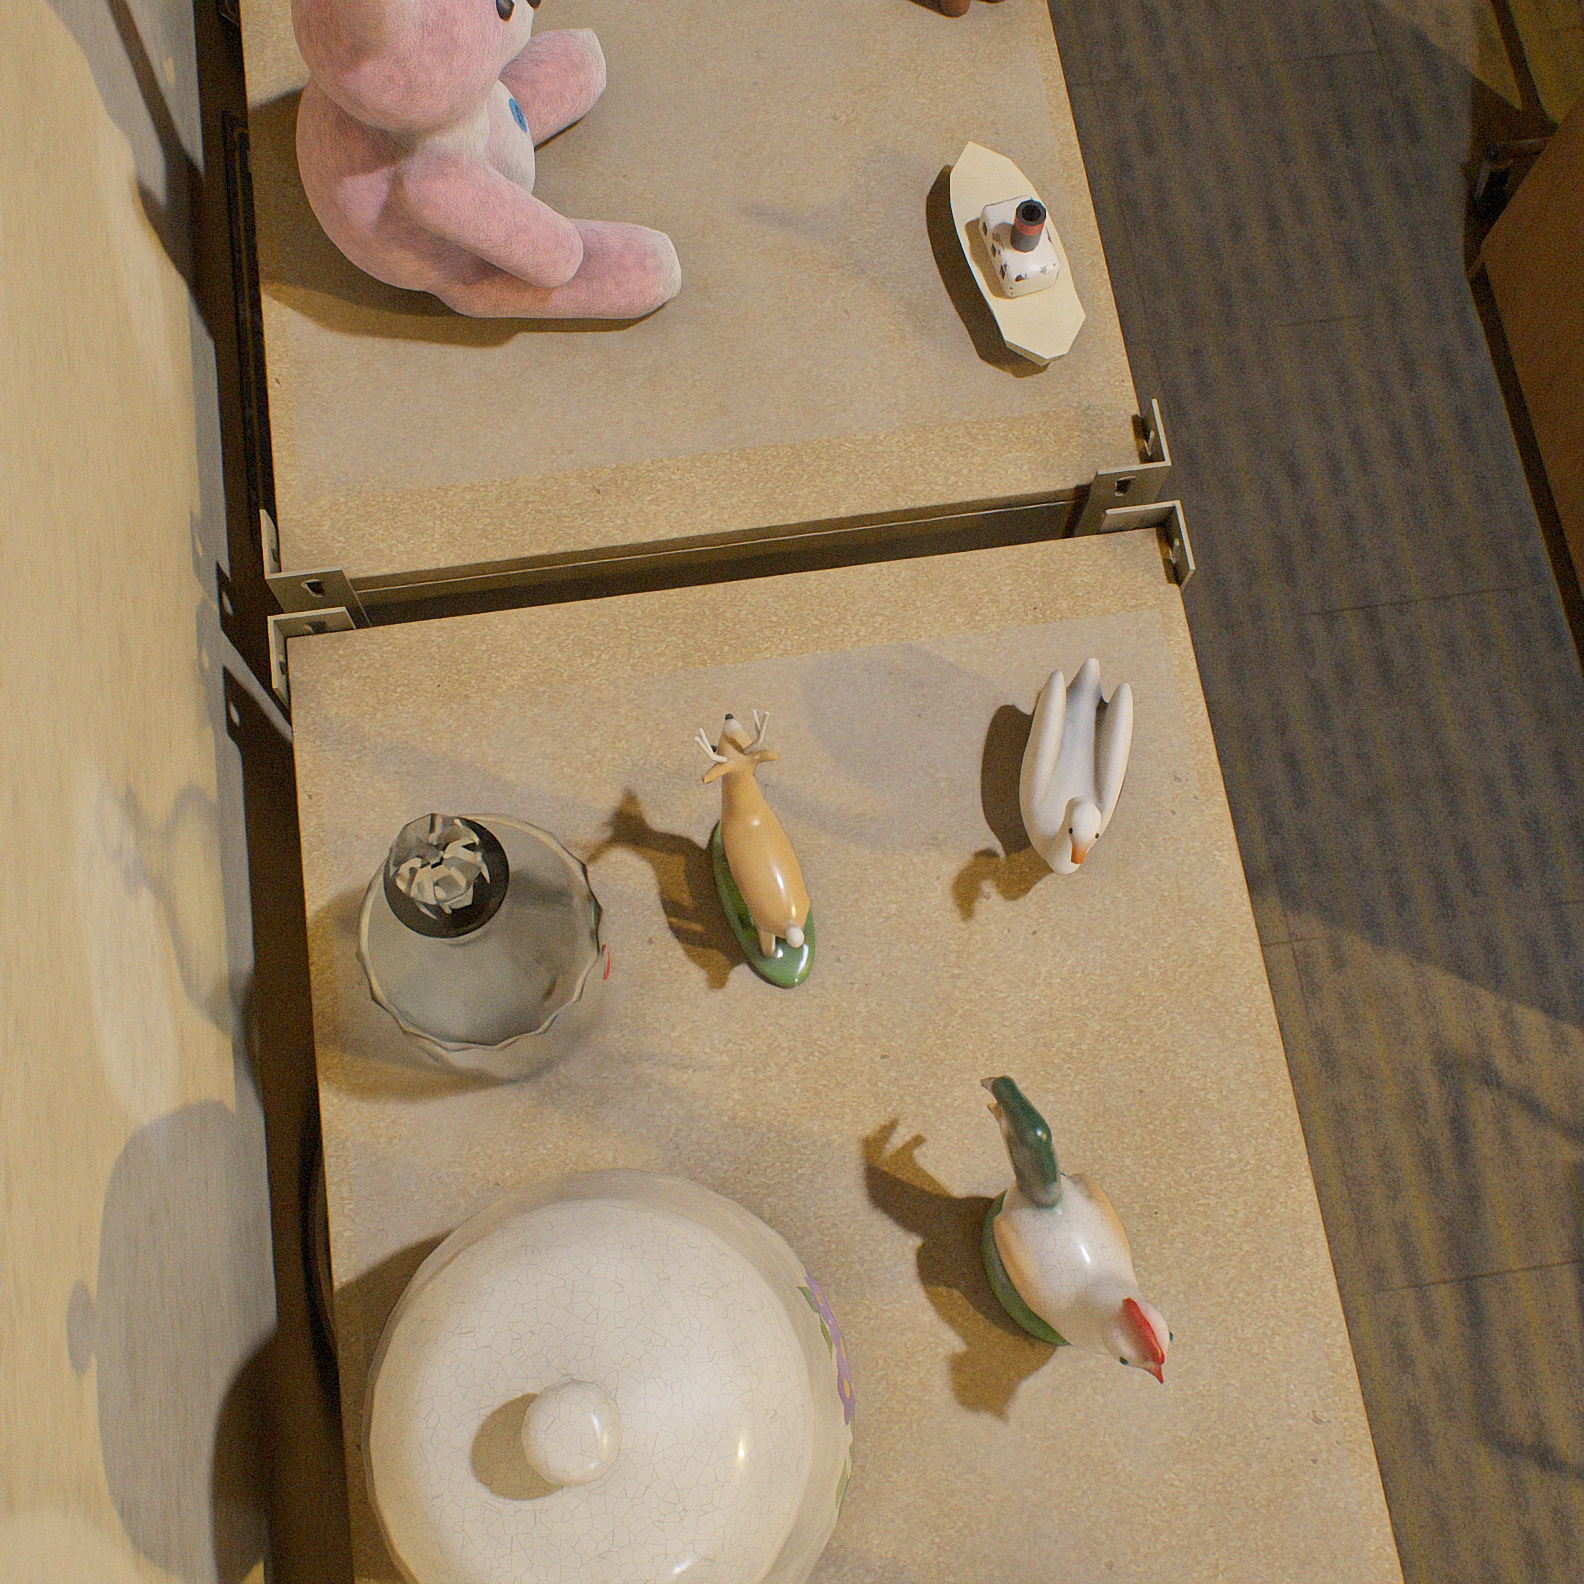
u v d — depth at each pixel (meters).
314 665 0.945
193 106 1.117
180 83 1.089
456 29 0.819
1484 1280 2.619
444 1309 0.622
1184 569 0.955
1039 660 0.951
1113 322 1.009
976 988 0.900
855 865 0.917
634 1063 0.887
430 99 0.832
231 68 1.260
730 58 1.057
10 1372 0.580
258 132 1.038
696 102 1.048
